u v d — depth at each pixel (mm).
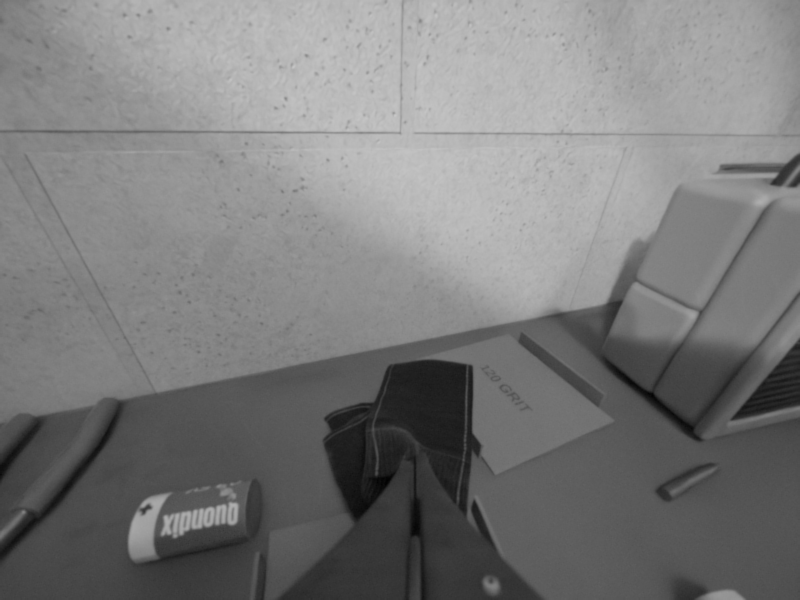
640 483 177
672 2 212
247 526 140
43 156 151
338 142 189
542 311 329
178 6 141
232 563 143
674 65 236
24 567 140
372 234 225
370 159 200
